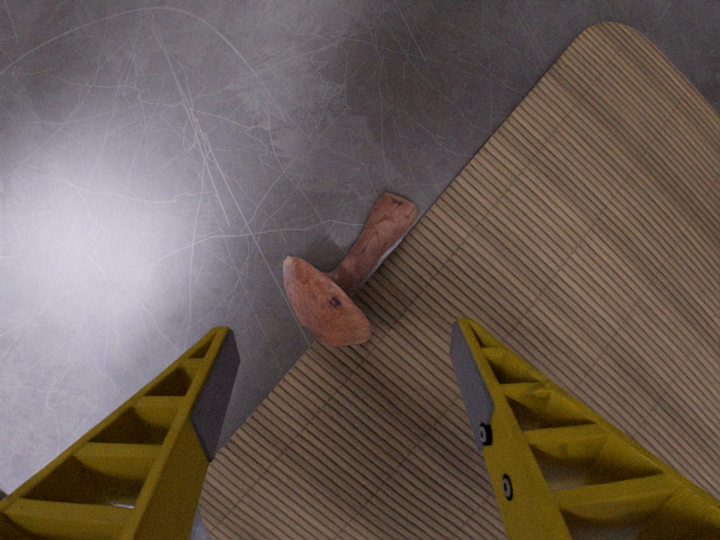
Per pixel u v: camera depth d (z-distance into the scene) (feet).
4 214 0.438
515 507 0.199
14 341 0.434
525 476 0.188
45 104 0.447
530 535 0.179
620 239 0.488
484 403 0.243
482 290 0.471
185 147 0.460
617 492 0.172
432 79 0.487
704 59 0.524
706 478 0.487
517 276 0.475
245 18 0.471
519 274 0.475
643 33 0.516
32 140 0.444
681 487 0.171
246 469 0.441
